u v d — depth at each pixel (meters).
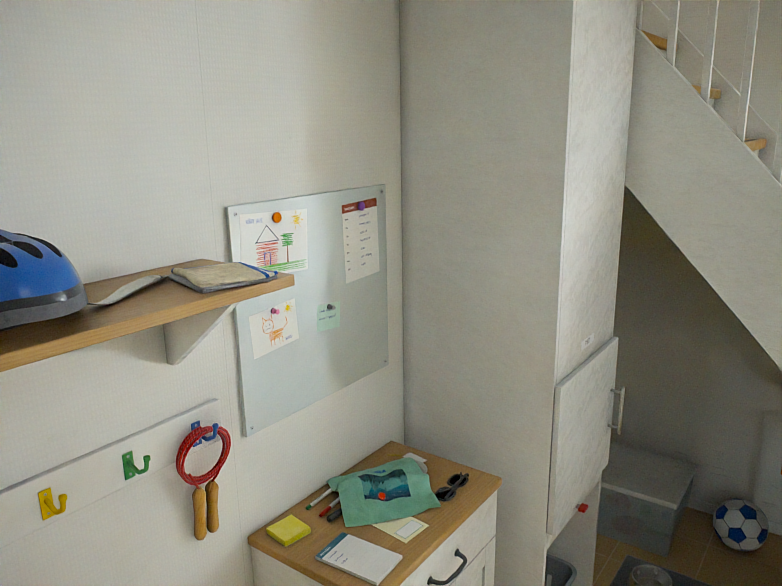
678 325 2.931
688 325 2.905
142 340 1.242
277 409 1.557
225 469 1.465
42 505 1.100
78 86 1.073
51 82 1.036
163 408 1.304
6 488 1.060
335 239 1.644
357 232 1.712
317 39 1.511
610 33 1.689
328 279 1.643
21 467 1.084
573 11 1.471
